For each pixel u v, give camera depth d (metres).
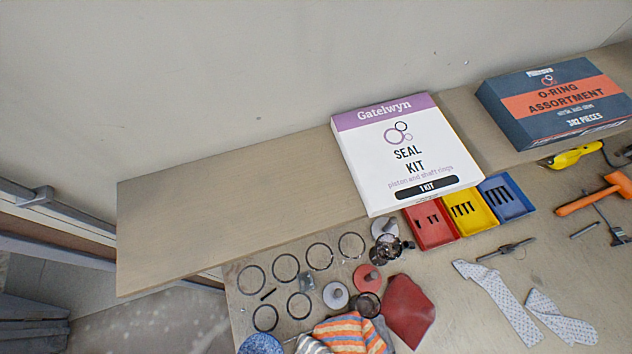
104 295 1.826
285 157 0.499
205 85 0.368
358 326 0.845
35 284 1.867
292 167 0.489
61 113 0.336
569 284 0.976
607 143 1.247
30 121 0.332
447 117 0.534
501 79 0.524
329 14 0.337
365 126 0.491
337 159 0.495
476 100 0.553
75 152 0.395
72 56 0.285
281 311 0.954
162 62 0.322
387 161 0.457
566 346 0.891
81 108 0.339
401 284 0.949
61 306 1.800
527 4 0.431
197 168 0.492
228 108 0.417
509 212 1.101
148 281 0.404
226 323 1.733
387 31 0.388
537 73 0.530
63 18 0.255
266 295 0.970
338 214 0.447
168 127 0.411
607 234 1.056
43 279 1.881
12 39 0.256
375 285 0.970
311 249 1.051
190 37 0.307
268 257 1.040
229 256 0.419
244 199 0.462
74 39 0.272
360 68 0.434
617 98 0.497
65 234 0.573
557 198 1.128
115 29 0.276
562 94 0.504
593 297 0.955
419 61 0.465
